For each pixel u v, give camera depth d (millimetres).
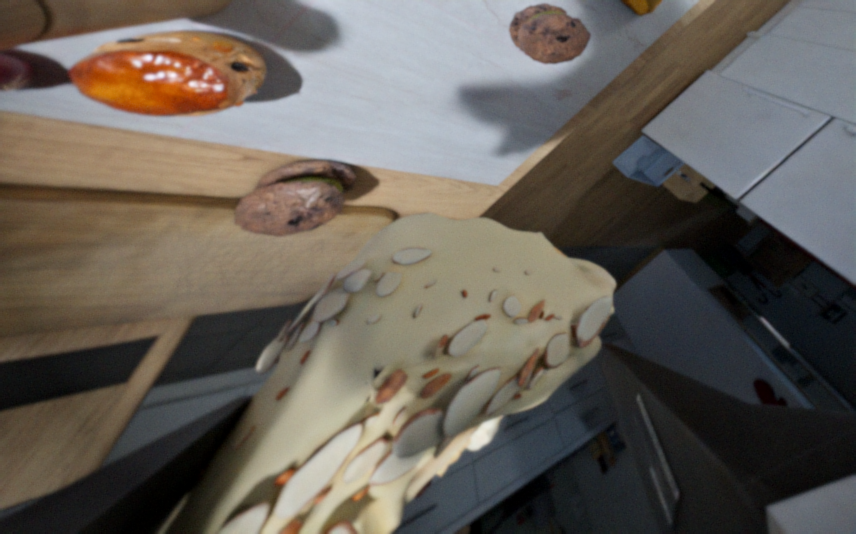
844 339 3360
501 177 411
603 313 86
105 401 349
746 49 1690
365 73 260
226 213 256
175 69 167
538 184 1601
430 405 59
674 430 54
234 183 262
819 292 3689
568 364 77
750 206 1149
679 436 53
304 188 245
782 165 1168
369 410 55
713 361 2349
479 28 284
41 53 175
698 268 3090
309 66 238
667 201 2535
